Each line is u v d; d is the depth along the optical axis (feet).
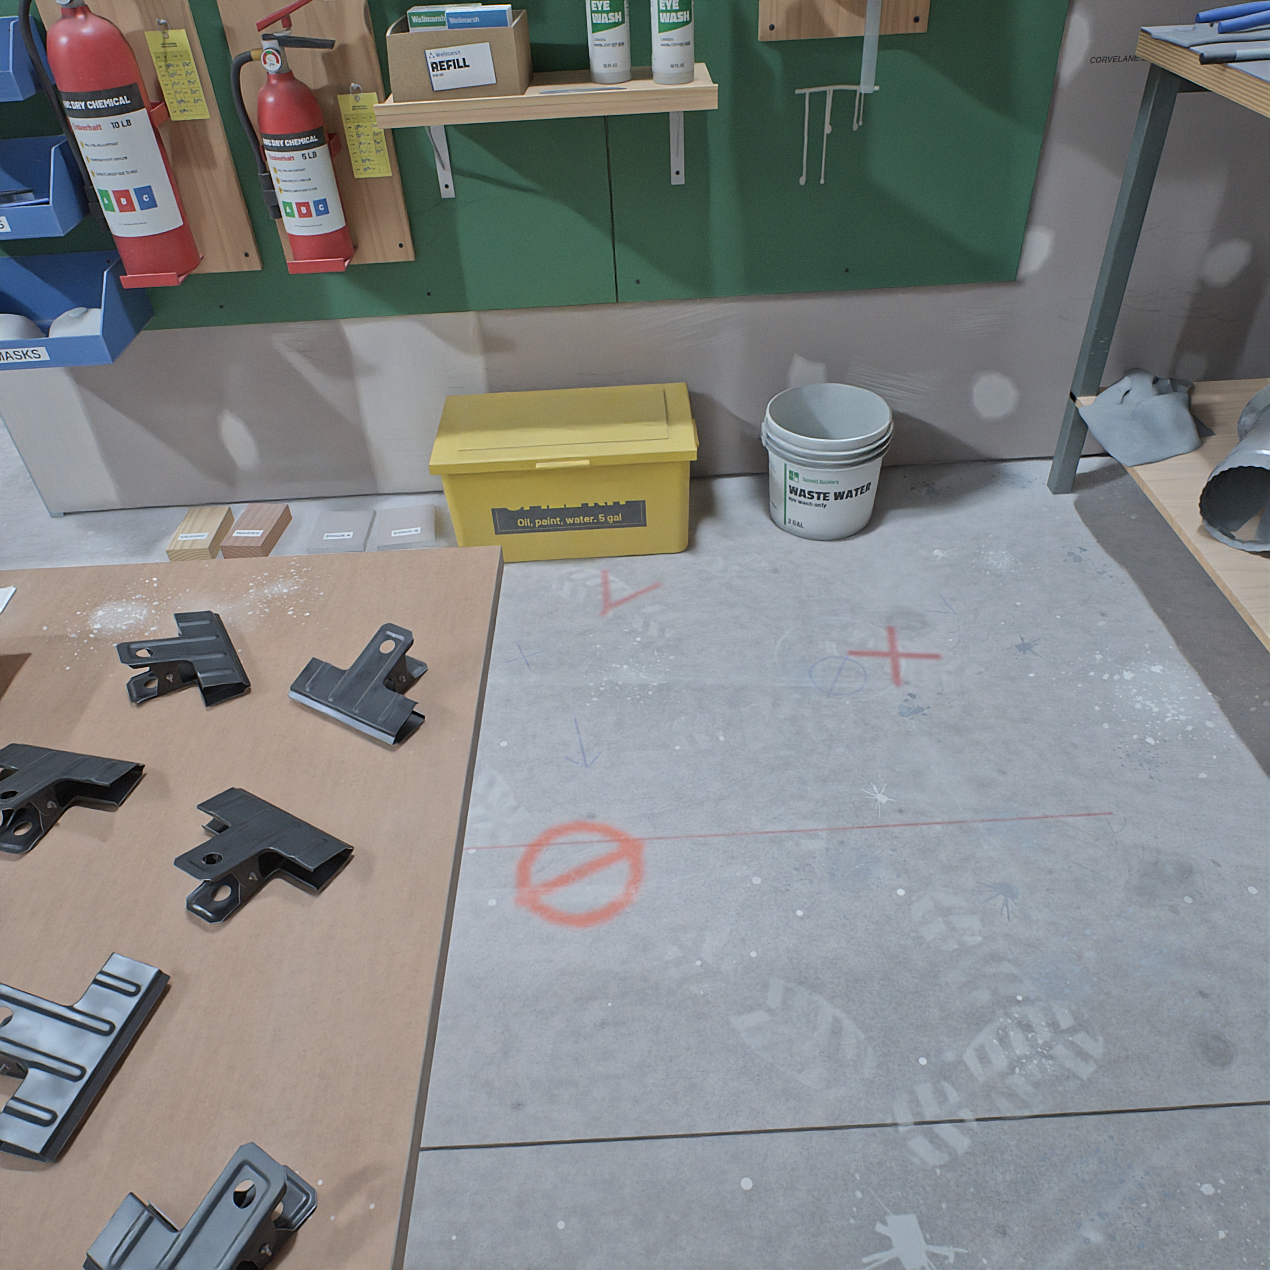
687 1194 3.591
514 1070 3.975
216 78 5.523
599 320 6.534
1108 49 5.603
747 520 6.903
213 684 1.768
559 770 5.200
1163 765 5.036
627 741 5.338
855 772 5.096
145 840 1.561
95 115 5.189
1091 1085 3.822
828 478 6.329
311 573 2.093
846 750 5.216
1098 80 5.704
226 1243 1.056
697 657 5.831
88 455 7.044
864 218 6.125
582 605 6.258
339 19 5.316
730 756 5.221
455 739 1.700
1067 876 4.555
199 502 7.324
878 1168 3.628
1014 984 4.159
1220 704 5.345
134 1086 1.255
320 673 1.777
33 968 1.393
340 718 1.726
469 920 4.523
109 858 1.537
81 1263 1.101
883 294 6.480
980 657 5.719
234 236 6.024
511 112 4.944
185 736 1.736
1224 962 4.189
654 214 6.072
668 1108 3.832
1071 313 6.601
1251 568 5.028
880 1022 4.059
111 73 5.117
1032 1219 3.474
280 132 5.337
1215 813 4.789
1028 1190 3.547
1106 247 5.978
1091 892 4.484
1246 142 5.942
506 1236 3.511
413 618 1.961
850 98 5.691
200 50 5.403
